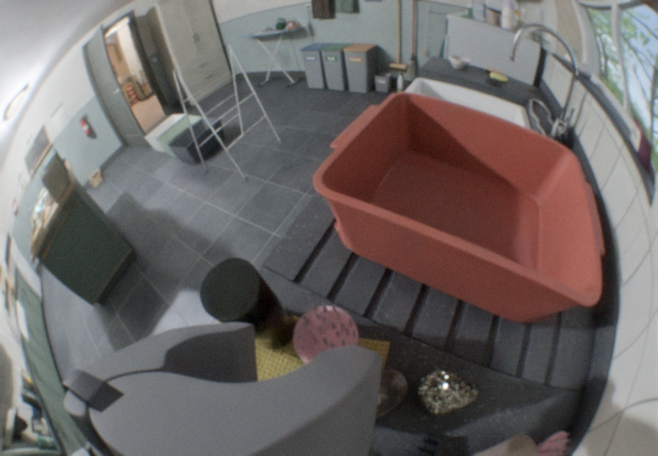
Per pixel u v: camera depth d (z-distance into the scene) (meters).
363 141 0.347
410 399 0.254
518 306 0.240
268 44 3.170
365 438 0.075
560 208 0.293
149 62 2.747
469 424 0.219
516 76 0.879
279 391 0.061
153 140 2.447
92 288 1.257
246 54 3.488
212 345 0.100
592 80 0.407
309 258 0.399
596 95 0.276
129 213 1.996
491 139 0.370
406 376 0.272
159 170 2.371
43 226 0.744
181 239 1.684
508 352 0.263
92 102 2.123
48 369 0.616
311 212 0.451
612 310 0.196
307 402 0.057
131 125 2.594
